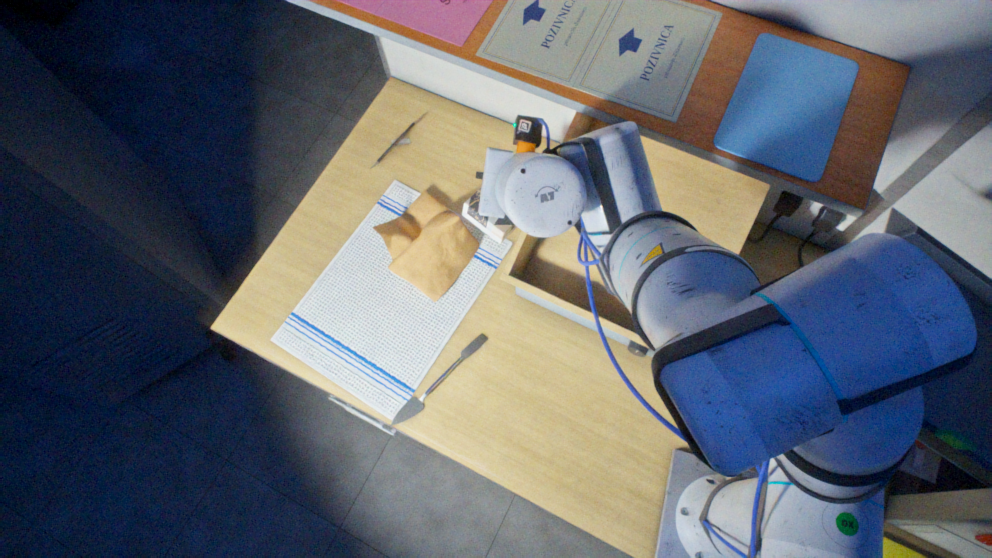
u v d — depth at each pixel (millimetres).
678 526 1018
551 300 1003
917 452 942
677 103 799
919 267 357
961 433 825
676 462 1065
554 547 1829
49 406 2068
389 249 1233
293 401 2039
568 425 1111
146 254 1501
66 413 2056
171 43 2699
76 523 1915
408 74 1414
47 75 1614
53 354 1589
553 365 1156
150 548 1877
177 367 2104
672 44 839
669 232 561
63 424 2042
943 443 779
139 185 1817
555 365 1156
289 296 1236
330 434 1991
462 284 1227
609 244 645
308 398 2041
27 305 1403
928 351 354
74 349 1647
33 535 1906
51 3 2705
